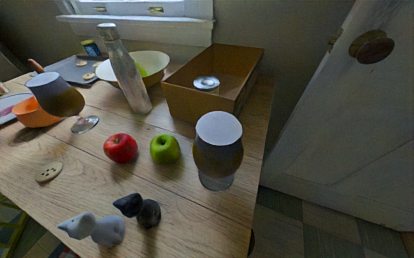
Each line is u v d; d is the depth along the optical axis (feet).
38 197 1.052
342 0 1.456
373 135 1.631
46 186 1.107
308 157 2.243
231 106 1.111
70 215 0.960
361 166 2.018
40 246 2.830
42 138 1.463
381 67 1.190
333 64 1.291
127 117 1.632
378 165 1.863
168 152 1.056
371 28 1.059
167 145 1.067
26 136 1.489
